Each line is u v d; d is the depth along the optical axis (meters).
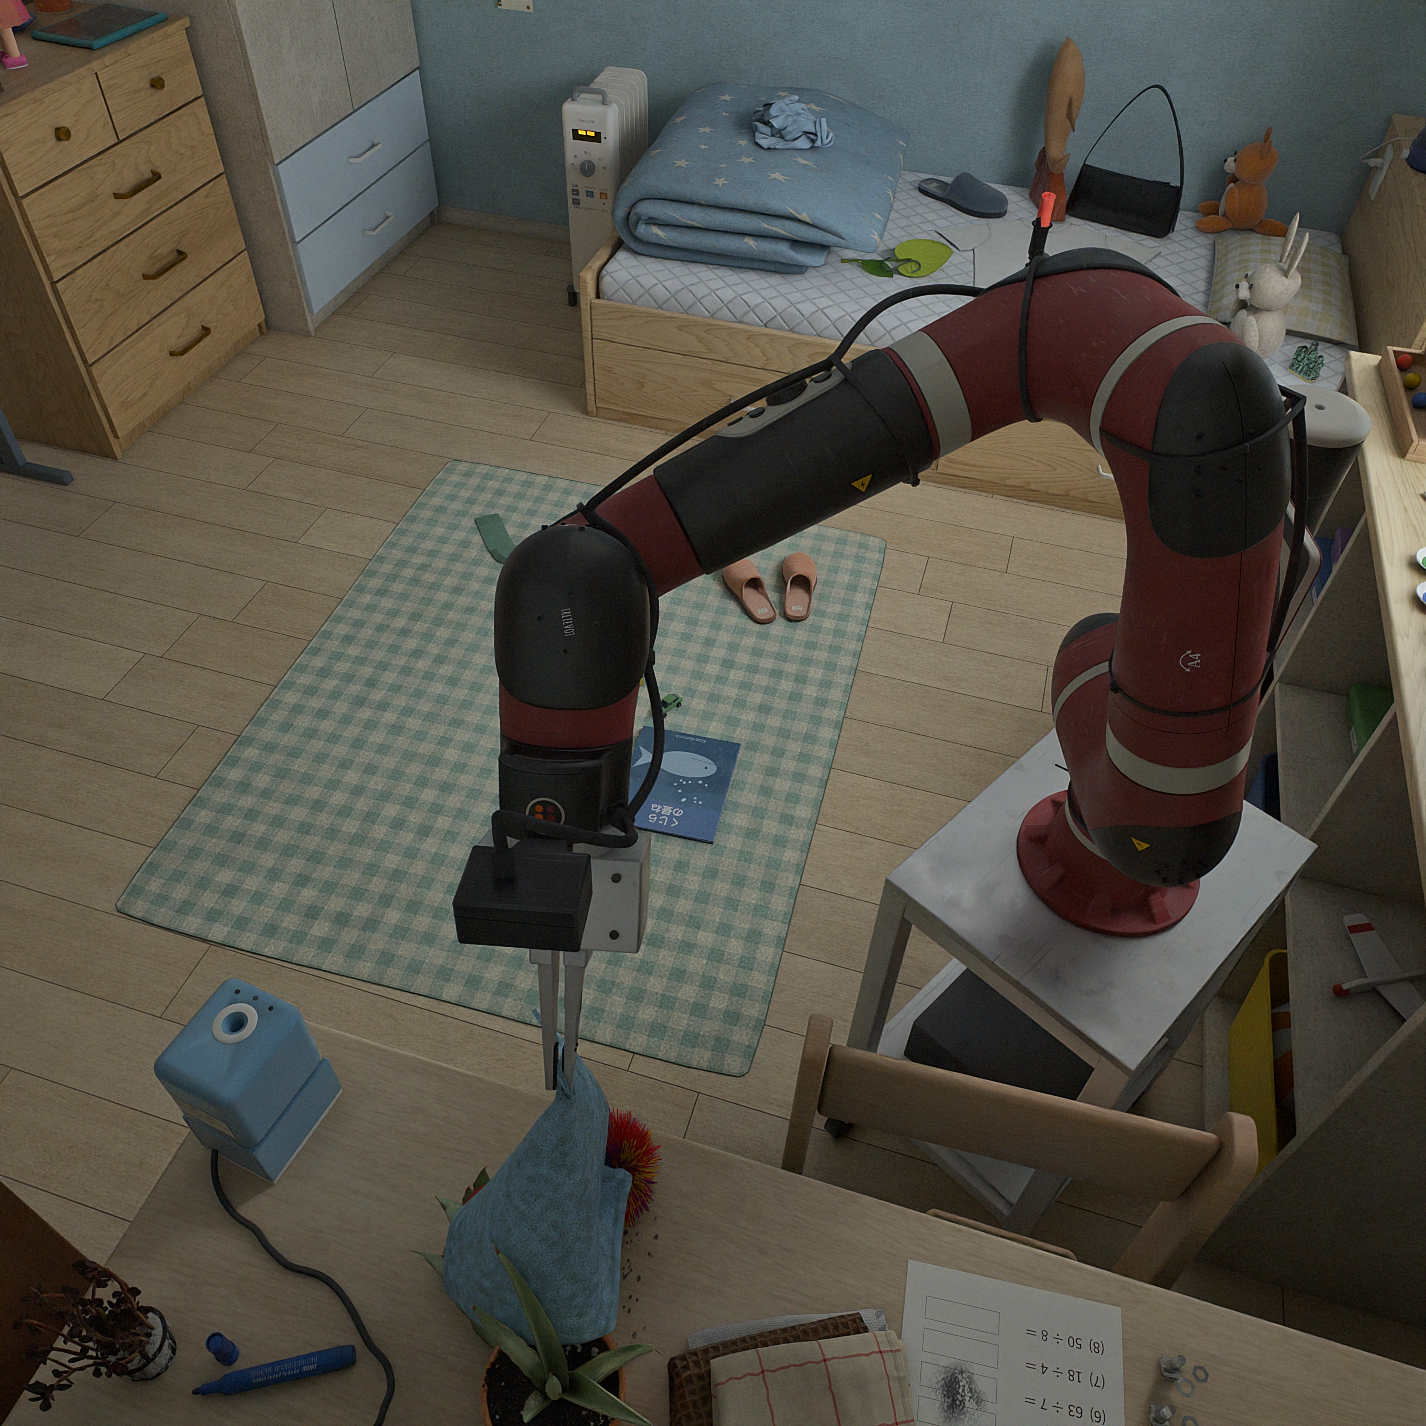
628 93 3.291
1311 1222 1.519
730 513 0.788
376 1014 1.939
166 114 2.889
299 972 1.990
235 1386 0.903
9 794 2.243
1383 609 1.521
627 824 0.673
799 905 2.111
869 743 2.392
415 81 3.662
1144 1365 0.942
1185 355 0.673
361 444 3.094
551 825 0.592
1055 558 2.830
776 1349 0.905
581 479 3.009
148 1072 1.858
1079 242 3.092
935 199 3.270
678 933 2.058
